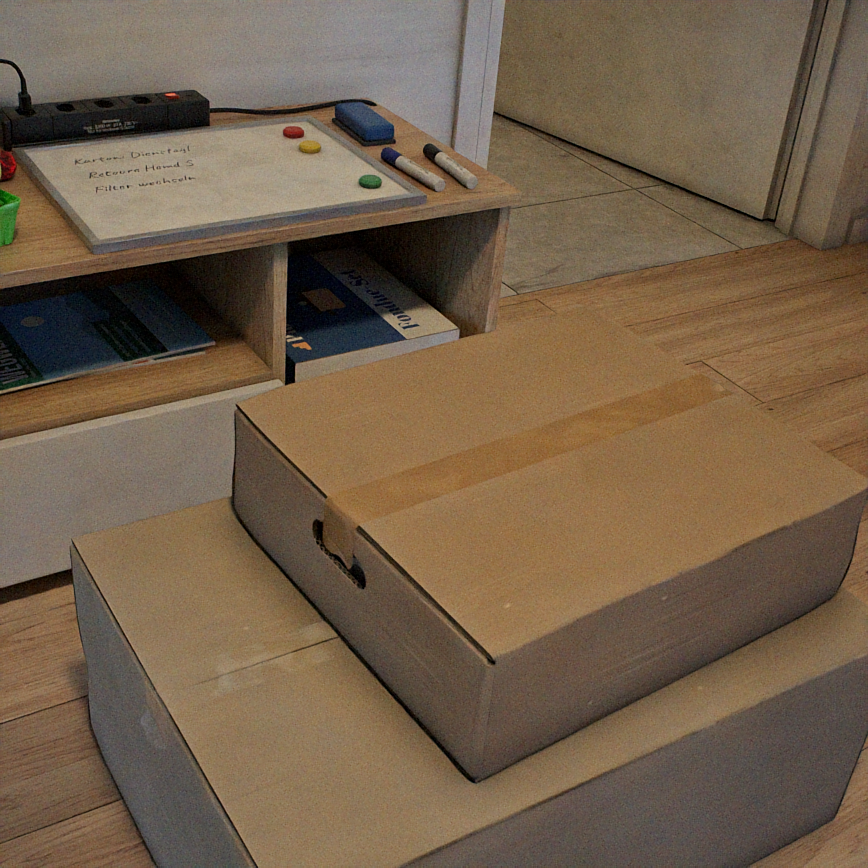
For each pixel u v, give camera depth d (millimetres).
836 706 1162
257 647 1079
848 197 2634
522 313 2291
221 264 1605
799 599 1153
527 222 2672
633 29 2879
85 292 1659
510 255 2513
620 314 2321
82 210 1392
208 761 964
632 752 1010
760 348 2249
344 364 1623
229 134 1648
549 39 3080
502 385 1234
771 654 1128
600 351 1311
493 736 946
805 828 1275
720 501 1090
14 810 1234
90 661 1233
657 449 1156
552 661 946
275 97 1809
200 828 992
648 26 2845
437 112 1975
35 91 1617
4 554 1434
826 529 1115
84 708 1360
